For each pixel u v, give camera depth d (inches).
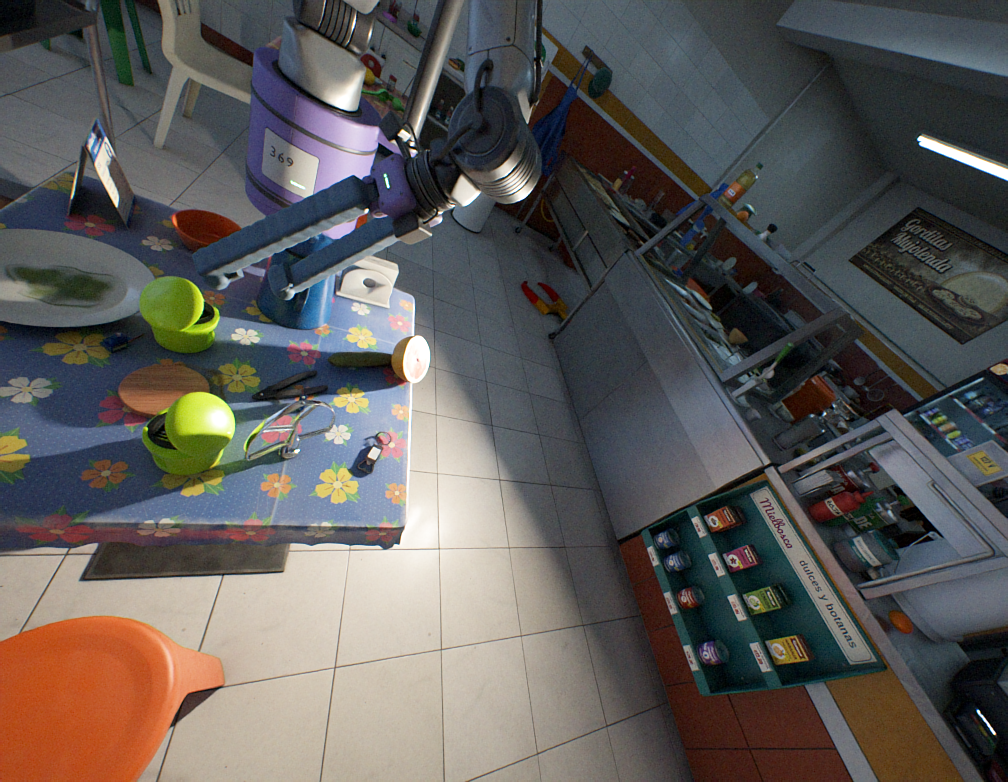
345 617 43.63
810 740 44.95
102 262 24.41
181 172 72.46
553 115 141.53
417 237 17.39
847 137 171.73
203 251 17.93
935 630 46.28
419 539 54.21
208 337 25.15
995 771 35.85
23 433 17.66
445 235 119.77
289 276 21.91
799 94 153.44
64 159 60.06
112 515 17.64
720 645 52.71
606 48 129.75
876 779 39.86
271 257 26.88
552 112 140.71
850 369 187.49
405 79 114.14
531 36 14.70
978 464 38.84
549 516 70.93
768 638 48.39
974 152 124.17
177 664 23.86
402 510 25.73
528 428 83.50
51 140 60.77
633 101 143.93
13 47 30.32
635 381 82.30
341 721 38.11
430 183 15.61
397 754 38.93
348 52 32.51
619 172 164.31
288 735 35.52
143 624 23.74
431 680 44.53
